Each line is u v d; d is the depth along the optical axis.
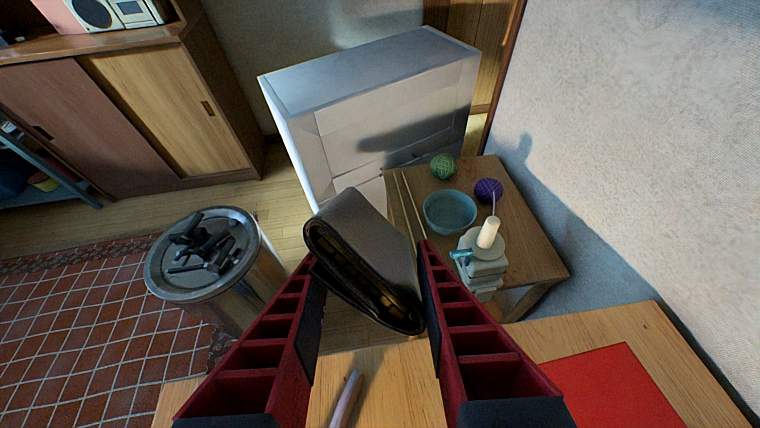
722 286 0.371
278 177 1.801
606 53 0.486
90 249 1.535
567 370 0.396
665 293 0.448
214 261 0.717
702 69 0.357
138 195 1.770
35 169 1.775
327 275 0.113
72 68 1.175
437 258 0.114
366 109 0.934
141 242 1.541
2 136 1.306
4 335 1.265
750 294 0.344
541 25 0.633
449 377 0.077
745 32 0.314
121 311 1.298
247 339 0.088
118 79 1.250
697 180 0.381
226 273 0.715
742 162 0.333
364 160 1.098
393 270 0.125
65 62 1.155
